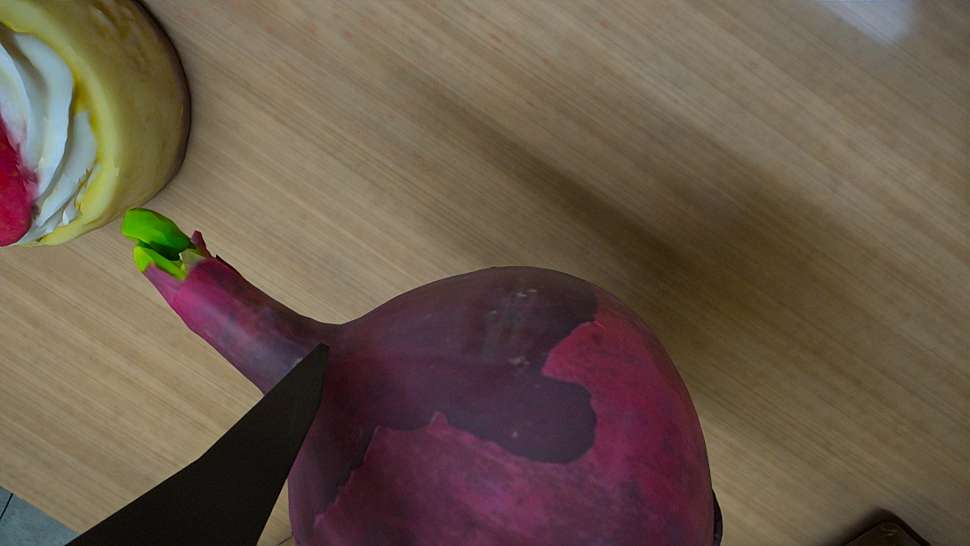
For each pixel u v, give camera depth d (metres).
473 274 0.158
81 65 0.241
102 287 0.316
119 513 0.094
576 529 0.128
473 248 0.283
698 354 0.284
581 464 0.130
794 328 0.274
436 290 0.154
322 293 0.300
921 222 0.254
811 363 0.278
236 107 0.279
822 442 0.288
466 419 0.132
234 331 0.148
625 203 0.268
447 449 0.131
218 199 0.293
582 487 0.129
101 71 0.244
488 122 0.266
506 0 0.250
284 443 0.117
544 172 0.269
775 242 0.264
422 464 0.131
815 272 0.266
